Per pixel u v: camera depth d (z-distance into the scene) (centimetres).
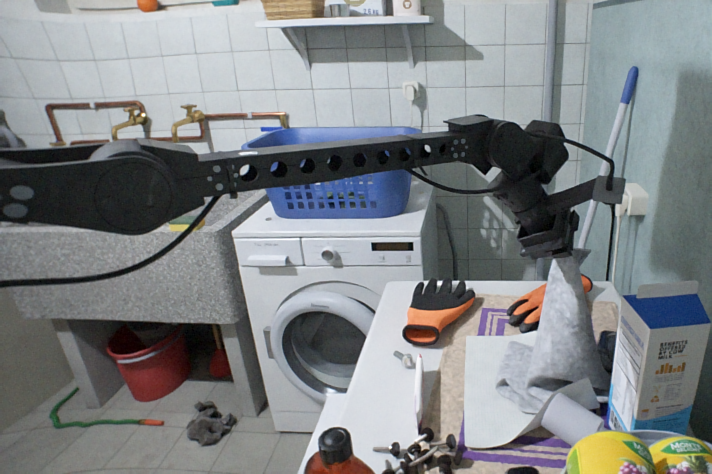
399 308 105.7
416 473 65.3
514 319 97.1
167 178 36.4
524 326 94.5
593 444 39.9
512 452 68.4
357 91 190.0
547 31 179.6
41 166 31.3
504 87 187.7
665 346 58.8
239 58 186.9
